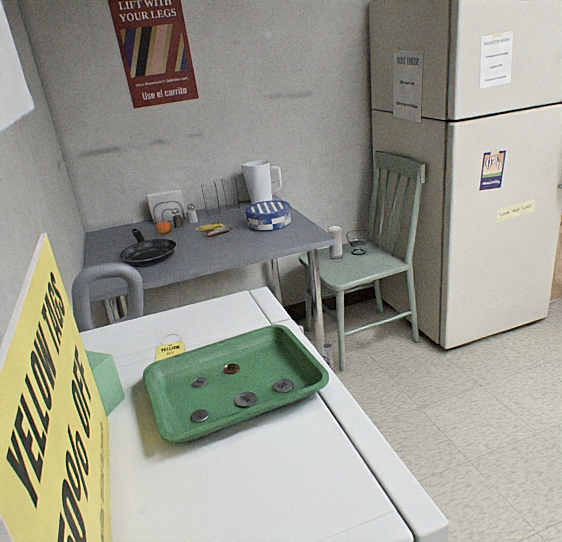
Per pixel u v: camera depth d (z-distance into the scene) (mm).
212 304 728
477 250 2102
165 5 1953
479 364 2204
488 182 1986
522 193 2071
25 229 1017
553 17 1811
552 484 1604
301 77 2246
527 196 2087
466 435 1832
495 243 2122
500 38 1766
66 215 1692
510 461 1704
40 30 1845
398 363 2271
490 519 1514
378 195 2521
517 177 2030
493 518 1516
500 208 2060
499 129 1911
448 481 1656
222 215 2188
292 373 551
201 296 2476
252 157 2304
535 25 1797
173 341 645
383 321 2273
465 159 1908
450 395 2039
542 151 2025
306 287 2482
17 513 211
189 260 1749
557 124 2000
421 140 2056
